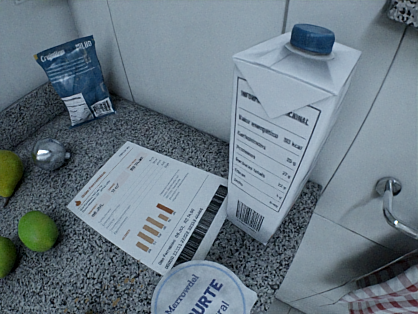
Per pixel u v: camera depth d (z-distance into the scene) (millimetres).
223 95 281
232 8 191
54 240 205
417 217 203
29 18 282
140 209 257
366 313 310
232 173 175
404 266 223
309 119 97
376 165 206
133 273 202
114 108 416
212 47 238
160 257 215
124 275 200
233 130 141
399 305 231
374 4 118
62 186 281
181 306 122
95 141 347
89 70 326
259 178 153
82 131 369
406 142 168
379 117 173
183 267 141
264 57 101
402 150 175
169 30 254
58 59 289
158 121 378
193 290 130
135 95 412
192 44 251
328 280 455
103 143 343
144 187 280
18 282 178
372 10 121
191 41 249
